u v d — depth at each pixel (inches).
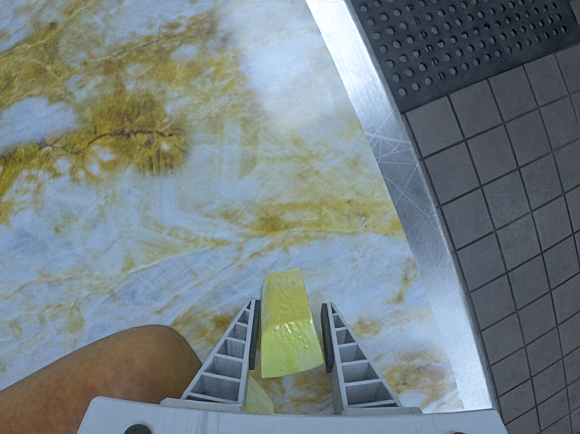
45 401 5.13
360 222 6.81
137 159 6.39
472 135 42.99
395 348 7.20
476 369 7.49
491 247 44.87
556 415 49.76
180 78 6.26
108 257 6.57
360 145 6.63
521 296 46.16
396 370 7.27
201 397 4.12
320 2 6.31
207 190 6.55
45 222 6.40
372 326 7.10
